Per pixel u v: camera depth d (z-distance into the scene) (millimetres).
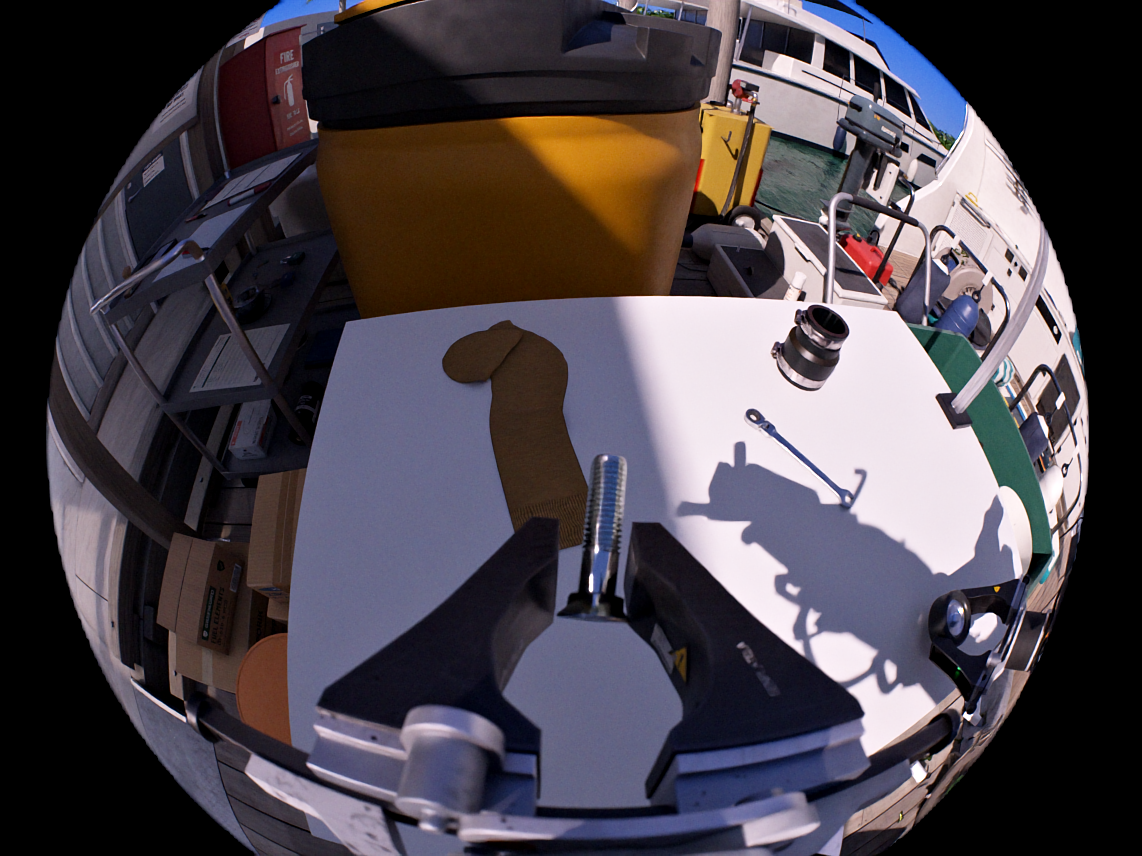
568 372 441
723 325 501
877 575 319
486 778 53
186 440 1336
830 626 295
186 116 514
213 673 638
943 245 2349
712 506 360
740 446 398
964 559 321
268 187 717
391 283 780
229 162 895
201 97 519
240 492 1186
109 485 537
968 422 426
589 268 769
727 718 62
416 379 429
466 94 459
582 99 496
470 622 85
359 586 304
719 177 1913
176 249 427
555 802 220
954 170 1819
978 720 604
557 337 471
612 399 423
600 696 269
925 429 427
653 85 512
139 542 950
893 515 356
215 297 571
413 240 675
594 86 481
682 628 94
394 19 330
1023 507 636
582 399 422
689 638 91
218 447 1193
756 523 351
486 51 399
